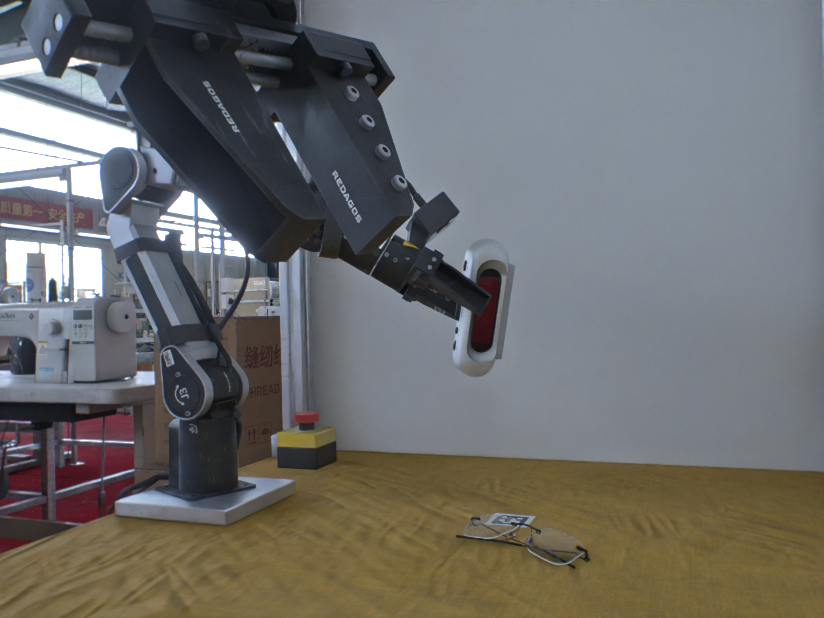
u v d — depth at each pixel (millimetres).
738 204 1045
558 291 1133
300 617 562
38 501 3193
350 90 293
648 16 1088
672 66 1076
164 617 569
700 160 1063
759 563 655
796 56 1020
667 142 1078
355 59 303
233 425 908
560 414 1131
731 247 1048
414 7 1215
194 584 638
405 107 1220
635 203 1094
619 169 1102
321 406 1273
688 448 1067
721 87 1053
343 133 280
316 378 1276
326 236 833
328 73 295
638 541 726
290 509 880
